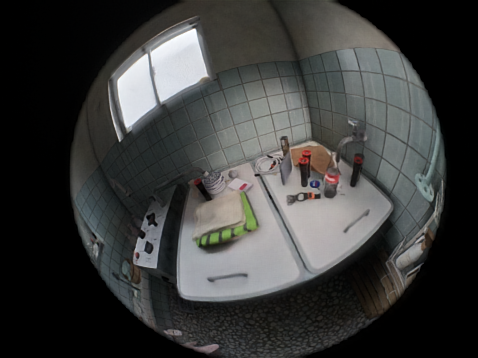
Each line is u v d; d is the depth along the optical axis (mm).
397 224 238
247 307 504
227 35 356
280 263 289
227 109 613
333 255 254
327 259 252
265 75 552
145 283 343
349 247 250
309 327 243
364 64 183
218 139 689
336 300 368
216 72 486
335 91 423
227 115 630
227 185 644
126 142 479
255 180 621
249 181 626
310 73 505
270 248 336
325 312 317
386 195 307
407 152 175
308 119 749
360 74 235
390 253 238
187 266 311
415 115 86
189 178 756
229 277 251
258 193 544
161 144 592
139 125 476
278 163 667
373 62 137
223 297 216
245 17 278
